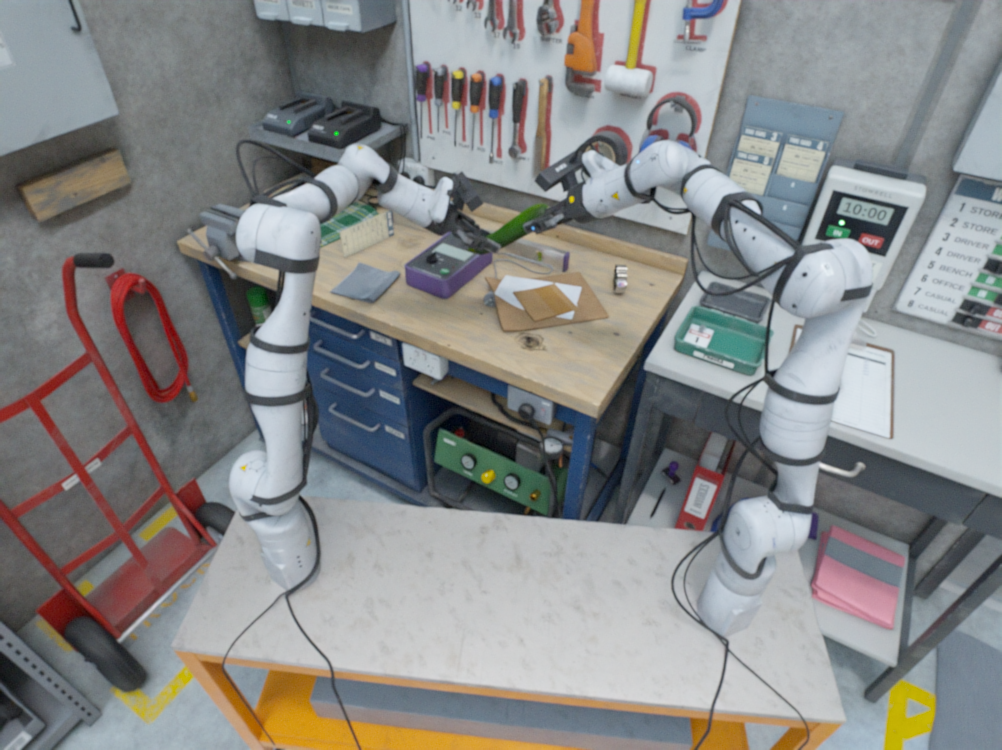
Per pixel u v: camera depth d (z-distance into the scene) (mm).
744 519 968
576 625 1164
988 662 1786
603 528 1326
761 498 993
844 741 1642
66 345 1705
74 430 1812
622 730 1379
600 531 1320
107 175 1610
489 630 1157
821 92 1318
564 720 1396
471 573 1246
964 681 1747
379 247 1833
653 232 1718
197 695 1734
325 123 1822
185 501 1945
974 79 1169
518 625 1164
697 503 1764
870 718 1685
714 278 1675
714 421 1430
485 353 1467
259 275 1734
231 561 1264
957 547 1771
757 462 1994
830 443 1302
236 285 2164
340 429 2088
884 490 1298
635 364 1870
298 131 1879
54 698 1627
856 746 1633
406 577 1239
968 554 1772
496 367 1438
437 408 1989
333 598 1204
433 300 1629
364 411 1936
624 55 1451
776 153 1416
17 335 1581
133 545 1764
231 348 2150
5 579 1774
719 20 1308
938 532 1742
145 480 2105
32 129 1351
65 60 1360
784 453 888
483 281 1697
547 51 1540
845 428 1258
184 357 2005
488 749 1440
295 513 1114
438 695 1437
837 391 846
